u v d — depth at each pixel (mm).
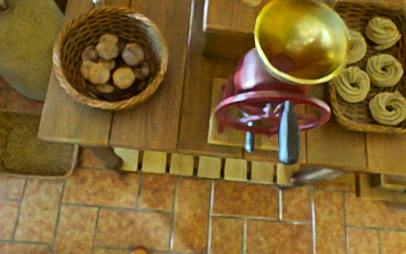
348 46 377
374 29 699
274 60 433
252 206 1384
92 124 611
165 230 1313
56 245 1248
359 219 1427
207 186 1383
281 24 414
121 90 611
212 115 629
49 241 1249
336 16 387
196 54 678
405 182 1030
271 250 1344
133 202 1327
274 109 459
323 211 1416
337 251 1377
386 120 662
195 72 667
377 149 671
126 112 625
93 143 610
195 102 649
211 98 655
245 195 1393
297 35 424
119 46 634
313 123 486
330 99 635
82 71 607
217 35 599
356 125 618
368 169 659
